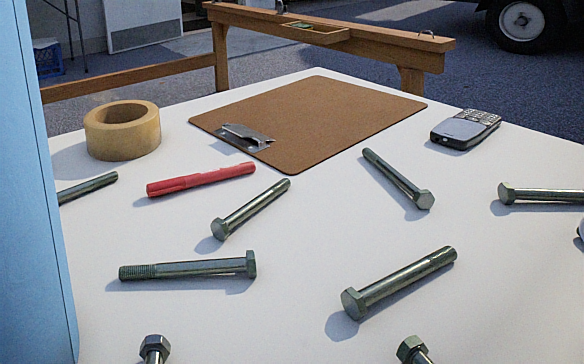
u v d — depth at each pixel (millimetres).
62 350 272
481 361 277
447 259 353
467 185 464
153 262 385
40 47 3497
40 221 252
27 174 240
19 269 236
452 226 403
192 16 6147
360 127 613
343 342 297
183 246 402
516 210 419
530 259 357
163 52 4189
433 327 303
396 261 366
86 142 601
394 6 5777
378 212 431
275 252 386
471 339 292
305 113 675
